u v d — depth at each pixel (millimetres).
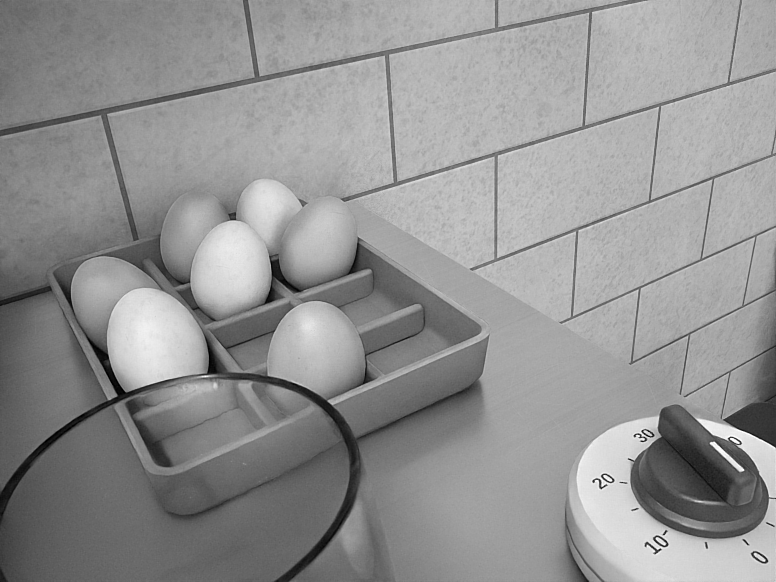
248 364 376
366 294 425
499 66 594
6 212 440
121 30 436
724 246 873
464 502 291
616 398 340
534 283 718
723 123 780
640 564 228
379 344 377
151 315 327
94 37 429
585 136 677
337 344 307
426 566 266
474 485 299
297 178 536
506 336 390
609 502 250
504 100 610
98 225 472
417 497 295
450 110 585
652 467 246
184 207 428
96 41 431
